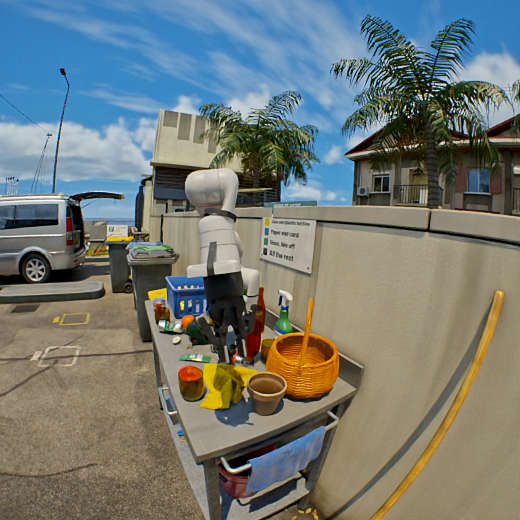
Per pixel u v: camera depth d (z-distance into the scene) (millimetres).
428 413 535
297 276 1076
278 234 1186
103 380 1788
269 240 1258
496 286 407
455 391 476
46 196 3885
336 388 761
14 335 2031
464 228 473
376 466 660
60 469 844
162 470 1083
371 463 681
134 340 2584
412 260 614
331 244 893
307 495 868
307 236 1004
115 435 1255
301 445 566
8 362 1558
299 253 1053
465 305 477
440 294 540
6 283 3654
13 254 3511
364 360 759
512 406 327
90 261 6629
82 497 736
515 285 364
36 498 585
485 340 386
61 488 728
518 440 284
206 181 423
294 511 897
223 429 562
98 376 1823
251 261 1443
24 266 3699
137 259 2315
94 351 2196
